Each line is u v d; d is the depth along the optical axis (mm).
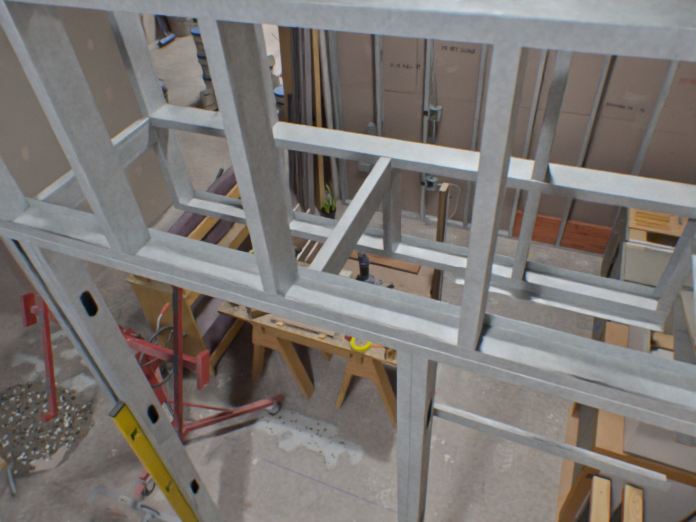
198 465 3449
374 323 1024
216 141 6443
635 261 3270
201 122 1722
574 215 4518
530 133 4099
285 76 5098
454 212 4880
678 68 3416
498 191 727
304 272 1160
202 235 3453
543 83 3910
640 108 3763
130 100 4726
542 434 3444
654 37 537
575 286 1618
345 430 3557
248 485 3331
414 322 1057
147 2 748
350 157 1554
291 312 1111
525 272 1675
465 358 985
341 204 5364
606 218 4419
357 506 3192
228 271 1201
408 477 1403
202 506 2518
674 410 863
